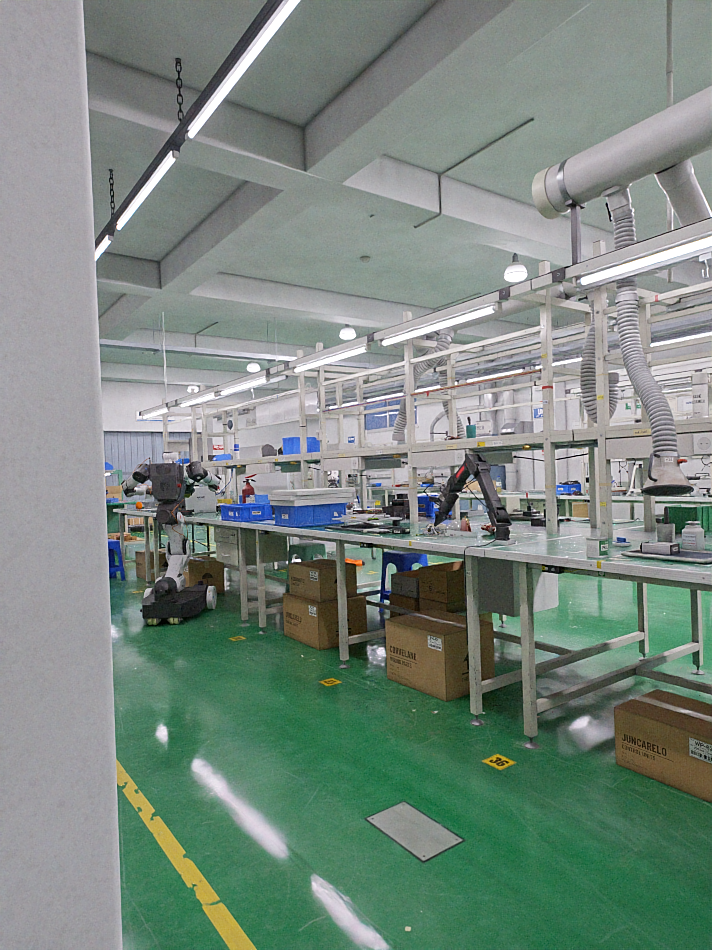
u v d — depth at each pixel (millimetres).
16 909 348
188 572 5873
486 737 2614
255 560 4825
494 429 11491
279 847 1897
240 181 4844
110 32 3207
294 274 7124
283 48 3363
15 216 350
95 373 375
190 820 2064
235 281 7067
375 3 3067
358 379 4969
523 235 5423
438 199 4834
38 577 355
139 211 5325
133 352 11170
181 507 5891
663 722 2189
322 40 3312
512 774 2294
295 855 1855
